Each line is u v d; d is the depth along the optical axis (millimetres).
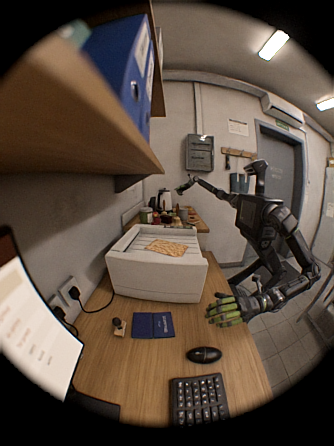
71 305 278
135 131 125
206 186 1167
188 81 1061
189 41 446
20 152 65
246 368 122
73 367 75
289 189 1522
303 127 1012
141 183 1391
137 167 366
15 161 79
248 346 197
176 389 98
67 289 283
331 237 991
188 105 1170
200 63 777
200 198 1451
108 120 67
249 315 205
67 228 343
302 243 329
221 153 1305
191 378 130
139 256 412
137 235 652
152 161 264
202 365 173
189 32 318
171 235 688
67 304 267
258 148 1233
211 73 928
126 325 316
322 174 1167
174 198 1466
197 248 547
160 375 149
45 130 52
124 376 132
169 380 133
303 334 321
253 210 598
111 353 199
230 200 895
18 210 158
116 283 430
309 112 752
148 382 123
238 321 196
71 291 285
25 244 174
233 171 1348
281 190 1542
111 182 670
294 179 1454
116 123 77
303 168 1215
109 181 645
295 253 348
